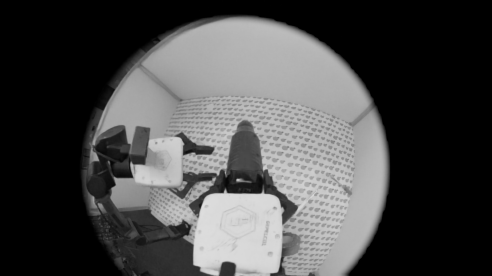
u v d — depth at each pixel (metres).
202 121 0.690
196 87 0.616
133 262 2.101
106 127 0.304
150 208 0.735
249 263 0.076
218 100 0.685
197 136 0.681
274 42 0.206
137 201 0.635
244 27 0.160
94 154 0.259
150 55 0.256
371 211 0.187
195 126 0.700
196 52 0.310
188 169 0.665
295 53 0.223
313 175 0.474
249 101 0.621
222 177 0.194
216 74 0.476
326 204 0.431
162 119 0.718
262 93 0.563
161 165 0.177
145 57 0.256
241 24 0.146
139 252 2.007
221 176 0.194
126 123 0.439
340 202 0.404
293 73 0.337
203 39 0.230
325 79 0.271
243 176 0.185
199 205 0.162
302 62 0.253
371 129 0.228
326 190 0.442
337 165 0.437
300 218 0.462
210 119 0.675
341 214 0.389
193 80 0.541
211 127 0.662
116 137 0.108
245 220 0.113
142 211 2.007
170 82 0.554
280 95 0.528
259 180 0.191
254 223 0.109
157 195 0.722
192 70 0.447
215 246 0.092
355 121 0.356
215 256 0.084
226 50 0.299
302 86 0.391
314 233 0.423
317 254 0.387
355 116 0.336
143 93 0.464
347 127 0.427
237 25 0.153
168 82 0.552
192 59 0.358
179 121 0.756
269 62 0.324
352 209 0.334
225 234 0.101
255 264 0.075
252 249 0.087
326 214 0.421
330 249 0.365
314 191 0.462
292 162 0.513
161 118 0.705
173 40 0.203
